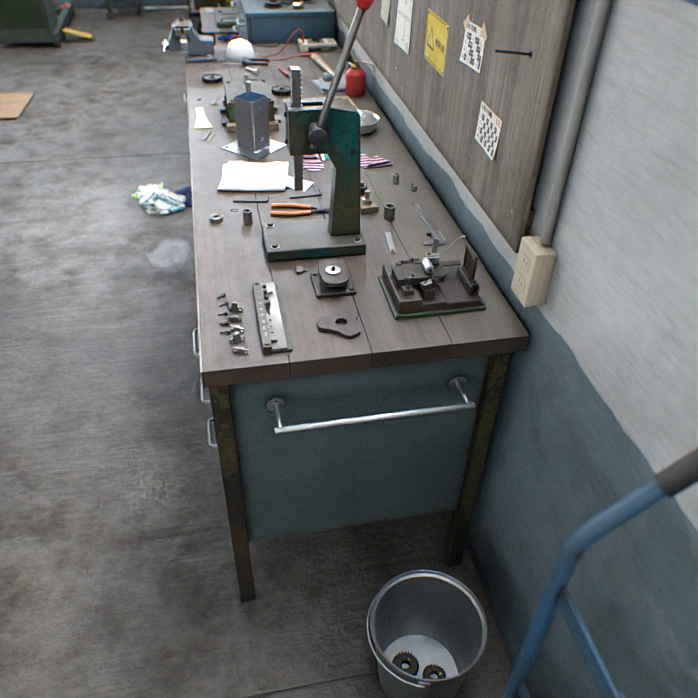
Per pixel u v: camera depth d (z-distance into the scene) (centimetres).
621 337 108.3
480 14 140.7
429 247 165.2
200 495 211.5
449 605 166.6
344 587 188.1
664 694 107.4
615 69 102.0
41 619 178.6
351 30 129.1
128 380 252.0
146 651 172.7
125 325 277.8
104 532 200.1
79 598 183.5
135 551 195.3
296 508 164.9
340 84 251.5
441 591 165.6
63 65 537.4
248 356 131.4
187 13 674.0
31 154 405.3
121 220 345.7
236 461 147.0
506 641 175.7
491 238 156.1
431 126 179.7
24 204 356.4
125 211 353.2
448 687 150.0
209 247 162.6
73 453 223.6
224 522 203.9
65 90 492.9
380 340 136.3
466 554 197.3
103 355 262.7
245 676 168.4
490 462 172.8
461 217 174.0
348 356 132.4
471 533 194.4
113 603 182.7
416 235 169.6
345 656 173.0
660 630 106.6
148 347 267.2
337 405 144.6
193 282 303.5
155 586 186.9
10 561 191.8
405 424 153.0
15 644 173.2
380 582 189.6
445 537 201.7
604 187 108.3
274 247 156.9
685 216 90.2
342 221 160.2
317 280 150.9
